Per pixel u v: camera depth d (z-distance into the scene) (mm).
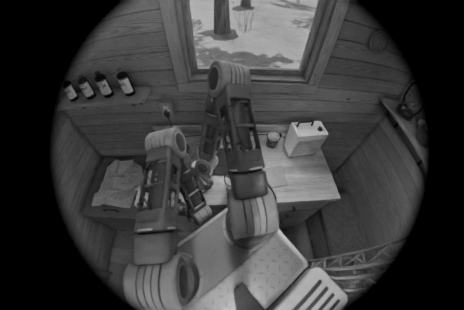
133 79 853
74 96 792
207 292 430
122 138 1225
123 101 813
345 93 1000
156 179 412
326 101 1049
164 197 376
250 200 388
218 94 427
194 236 518
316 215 1457
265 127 1189
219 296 449
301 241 1560
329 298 401
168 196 389
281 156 1108
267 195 399
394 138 1086
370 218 1303
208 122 527
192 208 604
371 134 1314
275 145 1121
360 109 1111
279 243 549
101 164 1341
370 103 1072
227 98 404
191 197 604
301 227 1642
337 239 1239
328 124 1224
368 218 1326
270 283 476
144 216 352
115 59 752
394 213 1061
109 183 1225
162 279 283
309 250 1510
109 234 1413
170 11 608
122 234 1506
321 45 765
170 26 655
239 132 412
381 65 837
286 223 1405
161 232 340
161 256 311
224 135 436
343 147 1475
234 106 420
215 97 446
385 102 961
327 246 1264
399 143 1043
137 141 1264
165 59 786
